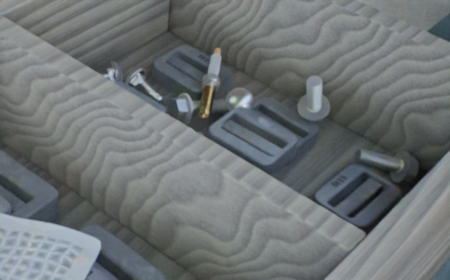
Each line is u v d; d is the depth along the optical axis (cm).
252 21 74.6
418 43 64.6
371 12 67.2
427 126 67.8
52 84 60.0
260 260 54.2
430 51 64.2
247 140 66.7
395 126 70.0
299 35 71.9
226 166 52.6
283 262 52.7
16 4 64.5
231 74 75.5
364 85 70.0
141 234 62.0
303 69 73.5
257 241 53.4
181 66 76.4
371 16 66.7
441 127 67.0
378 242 48.8
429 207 51.2
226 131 66.8
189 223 57.3
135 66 78.2
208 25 78.5
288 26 72.2
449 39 88.7
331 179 66.2
